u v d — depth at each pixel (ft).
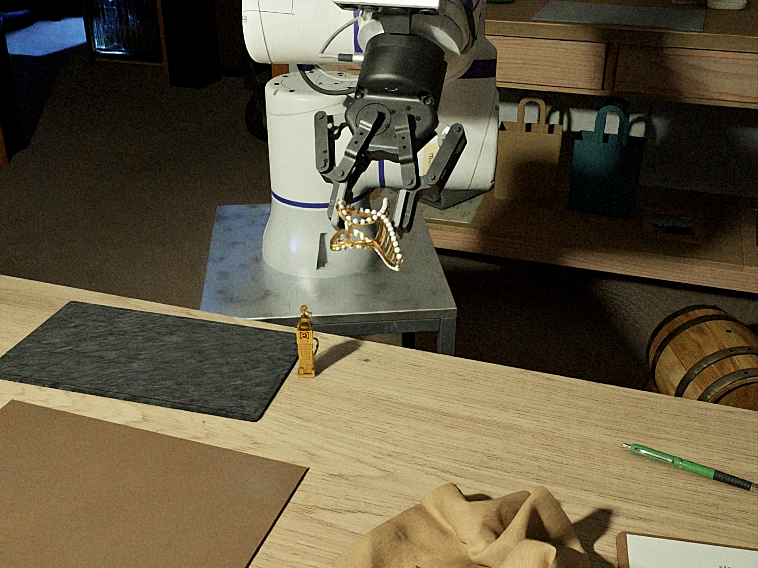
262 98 12.463
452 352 4.216
